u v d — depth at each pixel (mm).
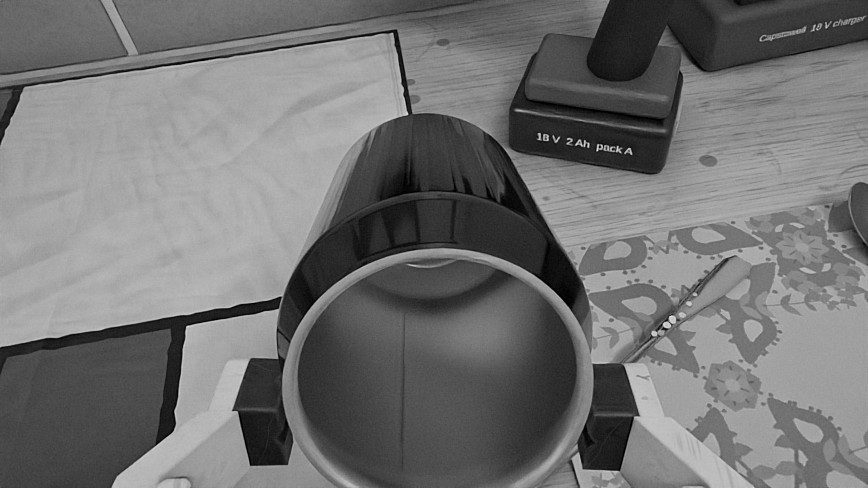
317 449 127
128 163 508
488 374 183
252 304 413
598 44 423
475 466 151
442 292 238
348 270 120
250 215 464
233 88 559
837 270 393
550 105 450
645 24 395
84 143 529
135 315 416
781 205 432
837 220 416
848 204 398
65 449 361
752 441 332
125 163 509
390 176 144
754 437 333
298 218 457
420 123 196
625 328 379
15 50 579
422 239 119
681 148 473
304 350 160
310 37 603
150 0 563
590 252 416
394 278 237
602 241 425
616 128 436
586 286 400
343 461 133
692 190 447
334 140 508
